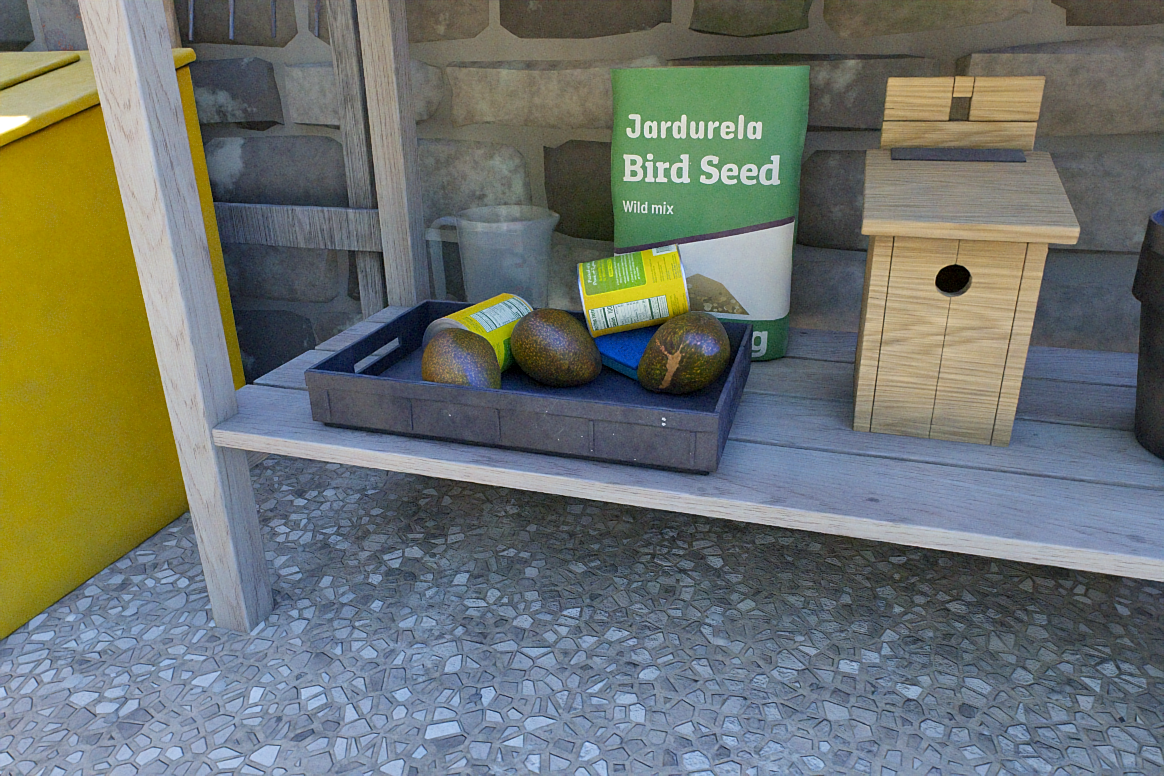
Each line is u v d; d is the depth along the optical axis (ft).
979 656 2.674
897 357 2.349
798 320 3.628
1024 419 2.539
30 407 2.845
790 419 2.549
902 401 2.390
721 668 2.644
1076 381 2.808
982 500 2.076
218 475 2.615
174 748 2.377
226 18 3.961
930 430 2.396
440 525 3.478
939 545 1.972
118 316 3.160
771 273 2.890
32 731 2.447
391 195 3.589
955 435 2.378
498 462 2.316
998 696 2.509
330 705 2.524
